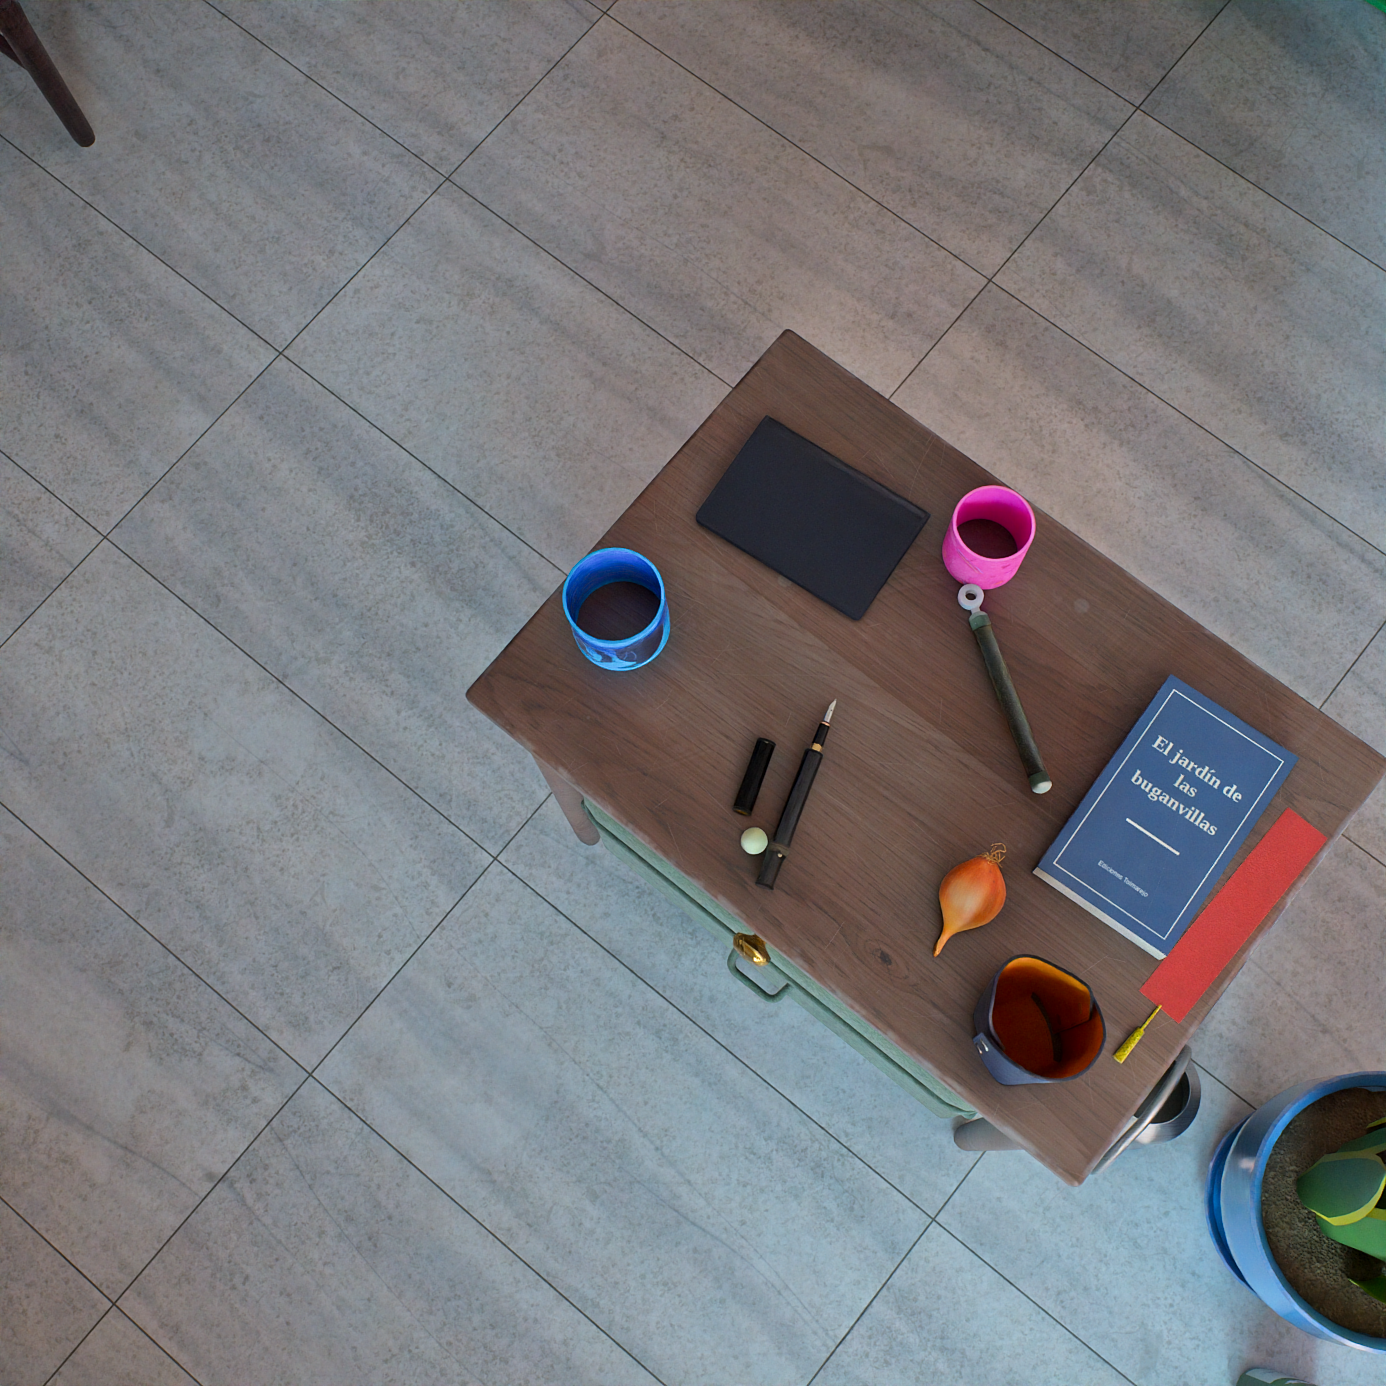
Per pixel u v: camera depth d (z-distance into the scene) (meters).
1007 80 2.147
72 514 2.027
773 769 1.311
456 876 1.903
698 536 1.361
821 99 2.147
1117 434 2.021
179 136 2.156
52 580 2.006
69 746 1.953
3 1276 1.805
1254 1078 1.826
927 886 1.285
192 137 2.155
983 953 1.271
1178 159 2.113
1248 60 2.146
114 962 1.888
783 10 2.182
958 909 1.243
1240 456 2.010
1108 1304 1.771
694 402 2.044
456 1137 1.830
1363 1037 1.834
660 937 1.880
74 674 1.975
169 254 2.113
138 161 2.148
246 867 1.912
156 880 1.911
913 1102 1.828
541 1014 1.862
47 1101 1.851
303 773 1.938
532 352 2.067
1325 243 2.078
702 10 2.185
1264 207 2.093
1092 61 2.151
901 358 2.053
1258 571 1.973
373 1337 1.780
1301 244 2.079
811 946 1.275
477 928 1.888
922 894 1.283
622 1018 1.859
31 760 1.950
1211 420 2.022
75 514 2.027
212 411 2.057
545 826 1.916
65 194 2.138
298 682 1.966
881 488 1.358
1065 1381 1.753
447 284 2.093
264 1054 1.858
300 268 2.103
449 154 2.140
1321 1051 1.832
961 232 2.094
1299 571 1.971
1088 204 2.100
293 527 2.016
